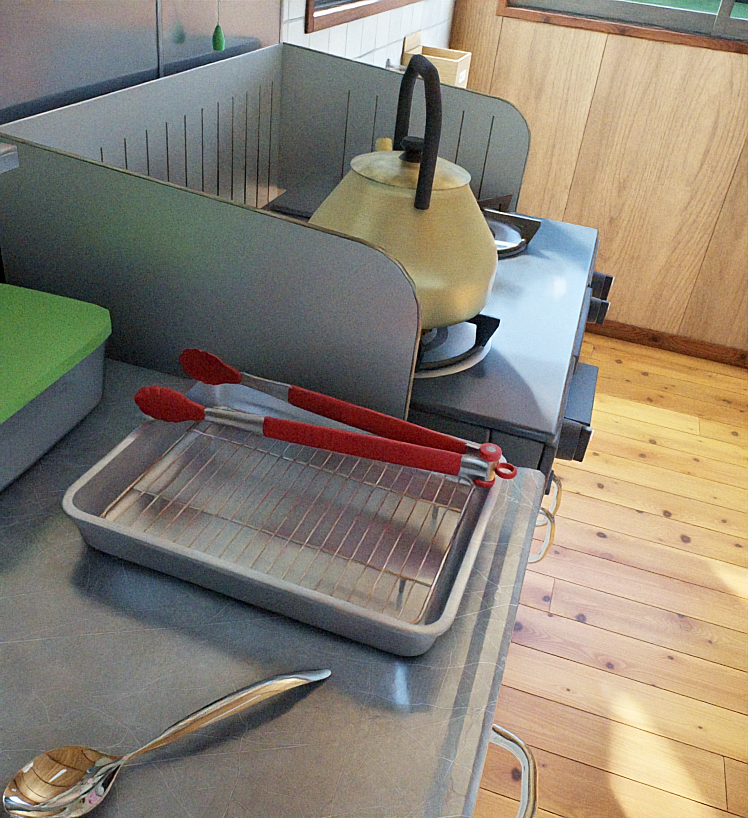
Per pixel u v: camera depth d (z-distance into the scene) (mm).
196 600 502
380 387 688
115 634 473
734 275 2505
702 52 2231
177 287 700
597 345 2664
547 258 1053
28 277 745
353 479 593
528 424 705
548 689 1458
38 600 489
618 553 1793
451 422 723
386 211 708
